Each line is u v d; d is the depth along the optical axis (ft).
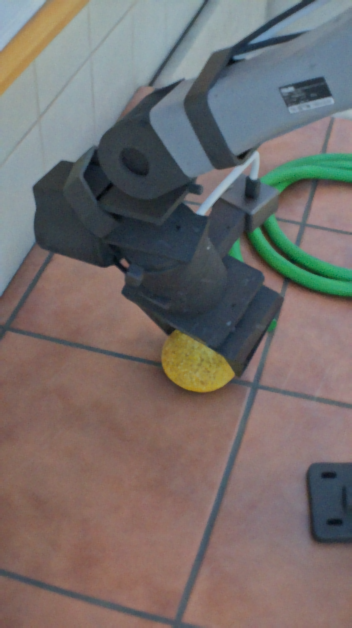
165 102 1.782
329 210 3.210
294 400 2.514
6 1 1.128
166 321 2.363
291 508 2.227
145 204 2.009
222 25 4.798
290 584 2.051
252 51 1.778
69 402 2.514
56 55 2.912
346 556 2.108
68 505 2.240
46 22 1.159
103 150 1.901
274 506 2.233
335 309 2.806
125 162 1.941
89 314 2.795
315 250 3.034
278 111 1.601
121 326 2.753
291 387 2.553
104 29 3.322
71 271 2.954
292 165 3.358
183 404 2.508
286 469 2.325
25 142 2.819
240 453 2.370
